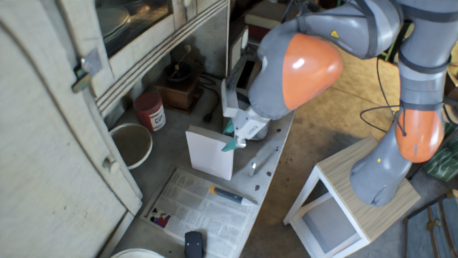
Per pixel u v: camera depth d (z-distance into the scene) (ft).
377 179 2.610
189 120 3.074
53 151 1.096
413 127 1.859
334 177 3.091
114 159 1.659
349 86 8.202
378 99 7.863
